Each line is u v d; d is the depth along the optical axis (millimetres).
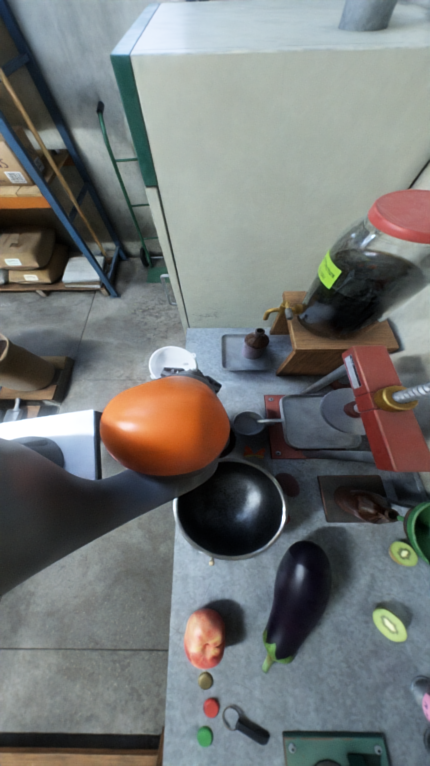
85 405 1635
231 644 505
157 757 873
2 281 1953
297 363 683
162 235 719
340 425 425
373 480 638
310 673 484
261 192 596
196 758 437
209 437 203
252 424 723
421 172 560
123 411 193
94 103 1306
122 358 1809
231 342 867
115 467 1443
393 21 471
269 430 706
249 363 824
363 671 484
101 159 1560
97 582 1190
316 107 448
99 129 1413
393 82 417
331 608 529
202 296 1005
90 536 172
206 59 392
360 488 630
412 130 481
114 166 1444
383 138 493
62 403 1645
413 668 485
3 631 1112
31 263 1781
